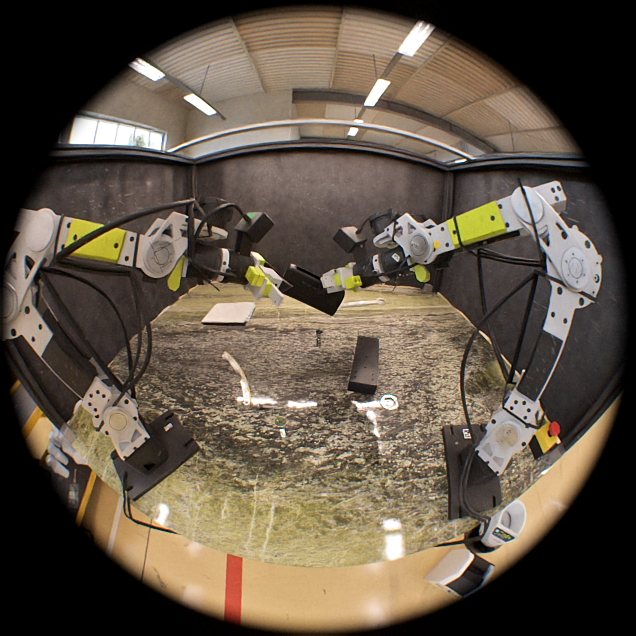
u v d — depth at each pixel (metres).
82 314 0.298
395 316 0.745
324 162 0.754
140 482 0.166
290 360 0.521
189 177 0.714
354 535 0.165
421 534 0.143
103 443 0.195
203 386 0.417
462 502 0.166
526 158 0.195
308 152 0.725
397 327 0.675
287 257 0.996
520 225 0.121
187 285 0.925
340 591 0.236
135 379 0.172
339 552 0.139
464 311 0.775
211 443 0.295
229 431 0.325
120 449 0.150
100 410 0.131
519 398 0.143
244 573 0.304
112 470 0.155
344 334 0.633
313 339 0.606
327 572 0.366
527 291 0.392
